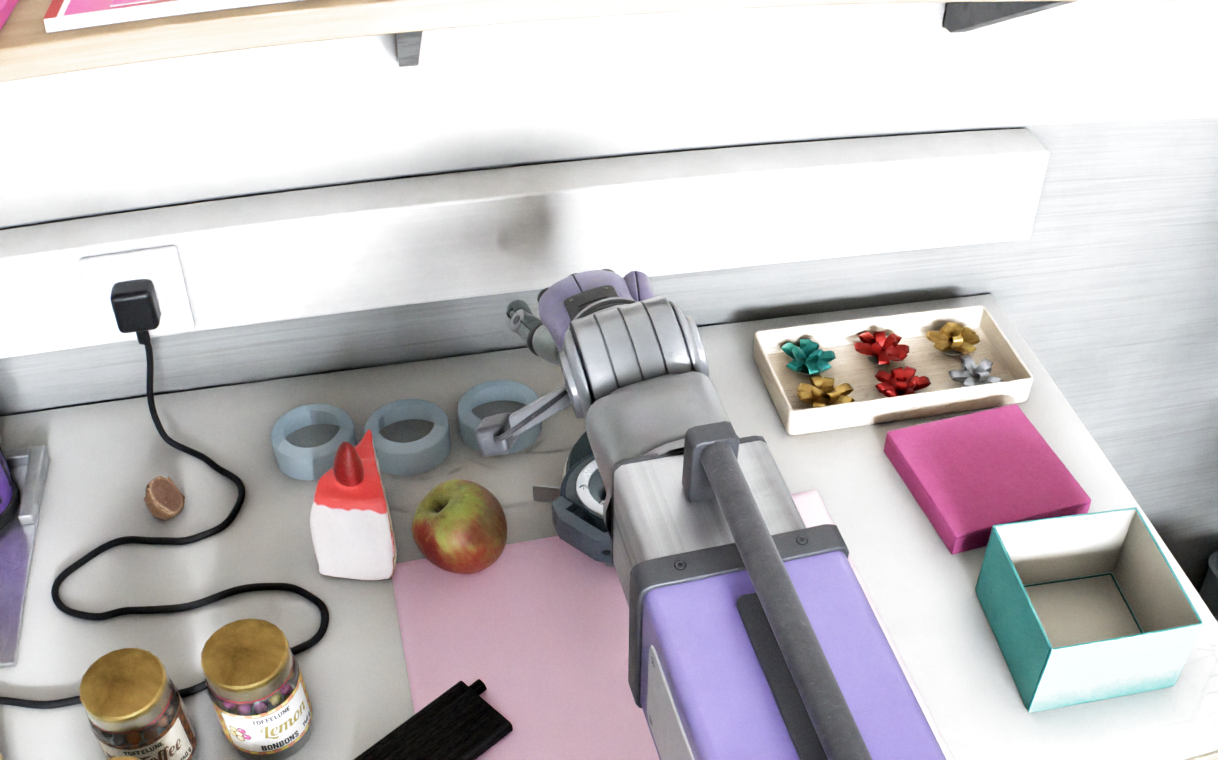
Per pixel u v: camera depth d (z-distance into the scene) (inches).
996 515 41.19
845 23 42.64
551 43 39.93
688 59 41.81
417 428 43.40
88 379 42.30
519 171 41.97
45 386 41.86
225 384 44.38
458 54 39.17
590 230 42.56
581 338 26.19
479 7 28.69
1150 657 35.81
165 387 43.61
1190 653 38.43
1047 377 48.58
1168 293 56.10
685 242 44.05
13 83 34.68
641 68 41.51
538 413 28.51
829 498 42.52
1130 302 55.74
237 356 43.79
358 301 41.51
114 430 41.83
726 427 22.10
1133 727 36.10
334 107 38.97
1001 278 52.49
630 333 26.27
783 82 43.47
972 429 44.39
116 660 30.51
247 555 38.17
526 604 37.85
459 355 46.85
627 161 42.99
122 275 37.57
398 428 43.31
